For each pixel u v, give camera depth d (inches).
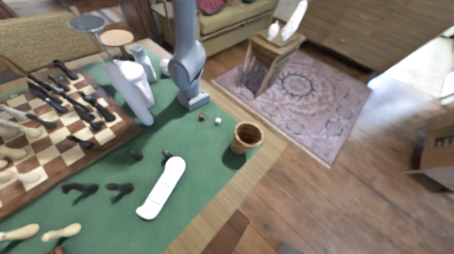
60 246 8.08
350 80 70.38
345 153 48.25
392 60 61.39
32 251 7.87
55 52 23.11
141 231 8.76
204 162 11.40
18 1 81.62
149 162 11.00
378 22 57.74
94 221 8.81
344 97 63.17
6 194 8.67
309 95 61.73
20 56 20.86
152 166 10.86
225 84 60.52
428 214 40.18
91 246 8.20
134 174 10.45
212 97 15.23
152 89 15.01
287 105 57.34
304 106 57.92
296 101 59.03
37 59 22.25
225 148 12.21
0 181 8.71
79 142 9.80
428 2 47.88
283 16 89.63
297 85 64.57
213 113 14.08
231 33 65.92
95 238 8.39
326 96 62.41
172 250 8.45
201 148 12.01
